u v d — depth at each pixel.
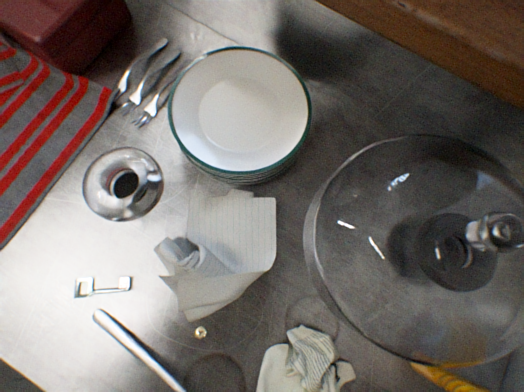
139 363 0.324
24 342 0.323
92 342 0.327
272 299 0.348
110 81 0.410
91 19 0.376
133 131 0.393
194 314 0.329
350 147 0.403
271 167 0.325
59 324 0.330
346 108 0.418
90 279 0.339
